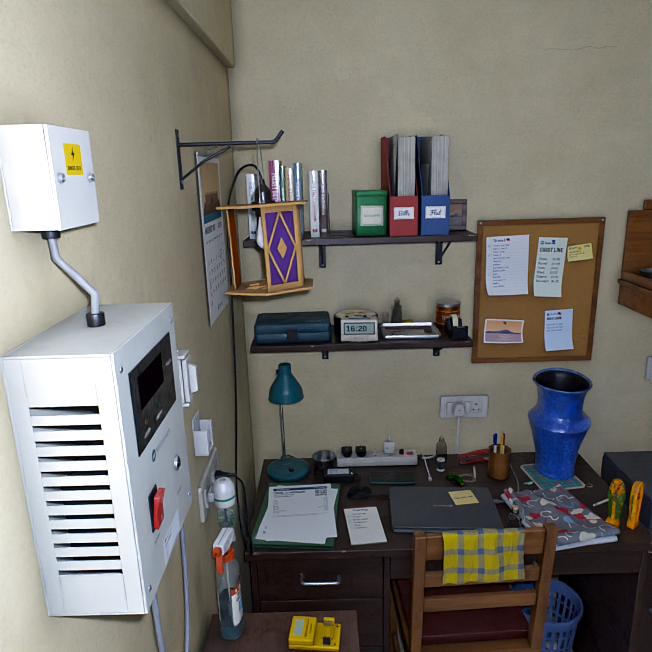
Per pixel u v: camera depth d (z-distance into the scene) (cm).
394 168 172.4
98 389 52.4
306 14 179.4
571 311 204.6
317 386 213.1
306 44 181.8
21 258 55.9
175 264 113.3
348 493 191.5
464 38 181.5
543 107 187.1
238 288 123.1
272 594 170.0
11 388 52.4
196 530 124.6
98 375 52.1
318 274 201.7
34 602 56.6
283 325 184.0
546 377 200.5
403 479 197.4
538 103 186.8
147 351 61.4
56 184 53.3
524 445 220.0
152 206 99.1
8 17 54.8
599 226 196.5
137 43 93.4
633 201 195.4
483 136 189.5
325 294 203.6
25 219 53.9
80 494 55.3
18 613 53.6
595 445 220.1
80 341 55.7
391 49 182.3
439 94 185.9
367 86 185.2
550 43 182.0
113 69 82.2
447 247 185.3
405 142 167.7
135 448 56.8
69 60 67.9
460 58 183.1
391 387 213.3
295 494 189.4
